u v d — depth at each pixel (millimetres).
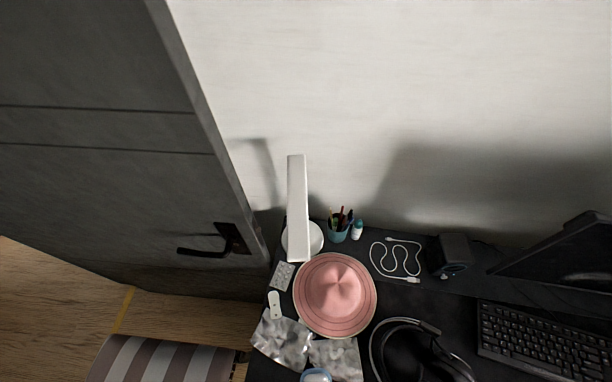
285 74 530
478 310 768
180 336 1449
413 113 577
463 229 997
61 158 457
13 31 269
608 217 416
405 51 468
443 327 764
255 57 506
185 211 585
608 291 628
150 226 683
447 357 649
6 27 266
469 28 427
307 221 533
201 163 427
